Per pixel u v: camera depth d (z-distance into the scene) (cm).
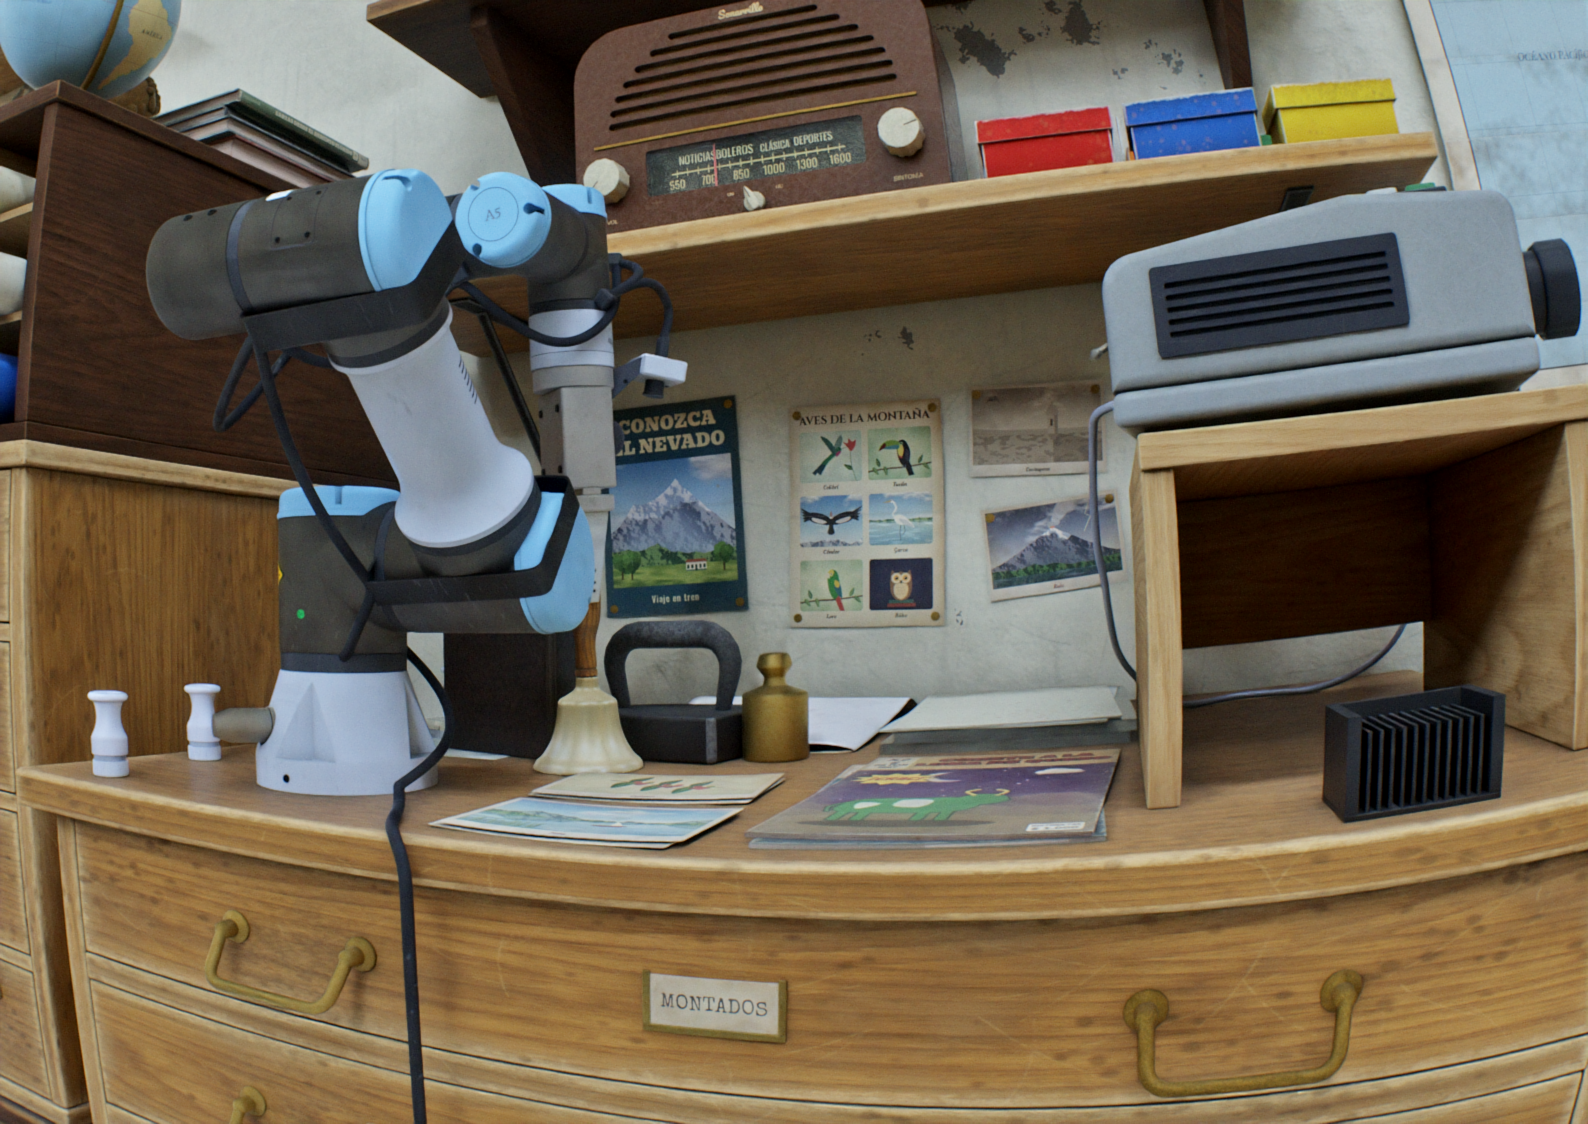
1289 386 54.8
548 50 134.8
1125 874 43.4
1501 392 52.1
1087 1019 44.4
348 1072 61.1
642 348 133.3
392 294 59.4
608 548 131.1
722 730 85.6
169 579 102.0
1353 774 41.3
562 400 85.3
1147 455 54.8
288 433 66.4
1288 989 40.2
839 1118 48.6
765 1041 50.8
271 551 115.5
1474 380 48.4
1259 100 105.2
